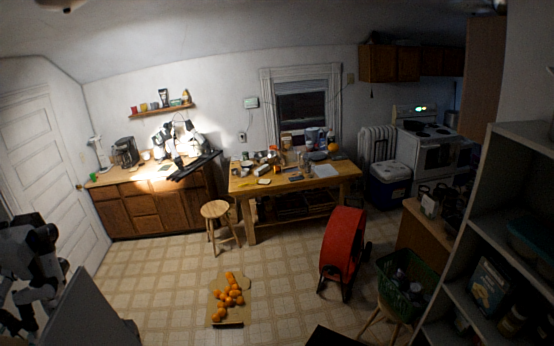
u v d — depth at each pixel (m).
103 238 2.834
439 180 3.094
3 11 0.697
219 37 2.466
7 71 1.454
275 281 2.351
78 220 2.397
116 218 2.834
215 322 1.943
